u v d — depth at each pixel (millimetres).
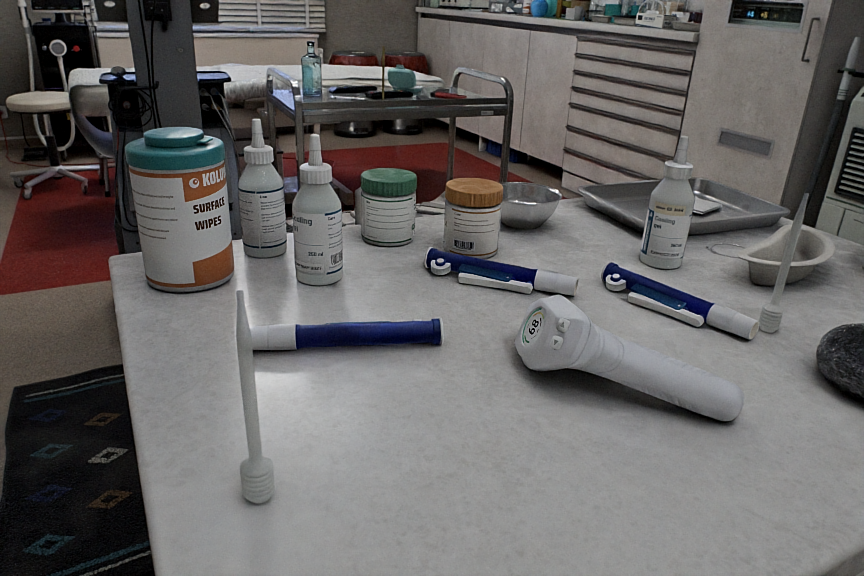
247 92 2894
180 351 586
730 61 2911
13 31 4213
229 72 3164
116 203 2094
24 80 4350
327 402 525
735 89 2913
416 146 5051
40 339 2133
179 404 512
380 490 435
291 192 3452
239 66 3417
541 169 4560
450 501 429
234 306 673
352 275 759
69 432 1696
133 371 552
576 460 473
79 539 1372
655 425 516
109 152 2923
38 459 1590
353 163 4473
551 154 4175
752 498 443
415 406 525
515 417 518
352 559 381
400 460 464
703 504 436
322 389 541
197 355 581
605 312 699
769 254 817
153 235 667
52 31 3890
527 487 444
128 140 2150
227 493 425
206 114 2322
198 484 432
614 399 547
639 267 823
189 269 684
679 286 773
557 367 543
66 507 1453
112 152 2936
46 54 3922
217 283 710
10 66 4281
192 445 468
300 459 460
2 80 4290
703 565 387
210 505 415
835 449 496
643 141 3453
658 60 3270
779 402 553
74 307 2352
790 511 432
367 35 5347
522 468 462
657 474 462
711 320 670
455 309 690
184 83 2152
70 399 1830
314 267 716
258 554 381
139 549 1356
